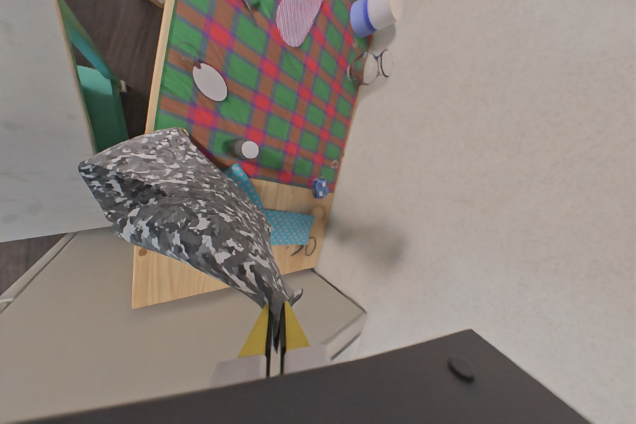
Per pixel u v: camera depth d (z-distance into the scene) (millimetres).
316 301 440
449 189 351
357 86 498
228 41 261
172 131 232
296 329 69
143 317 275
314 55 375
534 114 270
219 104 277
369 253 467
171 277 288
